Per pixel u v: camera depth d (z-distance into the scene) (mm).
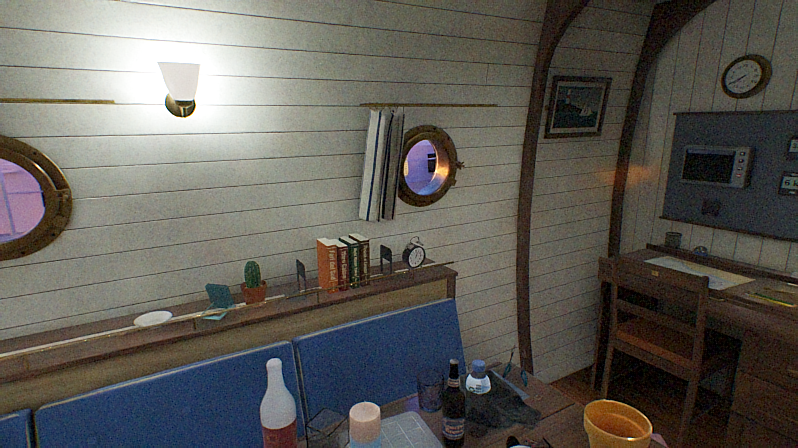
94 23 1276
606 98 2485
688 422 2053
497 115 2147
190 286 1609
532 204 2442
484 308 2375
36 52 1237
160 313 1475
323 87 1670
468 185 2174
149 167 1459
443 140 1992
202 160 1535
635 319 2428
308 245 1813
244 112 1555
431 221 2111
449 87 1957
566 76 2273
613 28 2344
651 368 2813
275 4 1490
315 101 1671
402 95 1851
